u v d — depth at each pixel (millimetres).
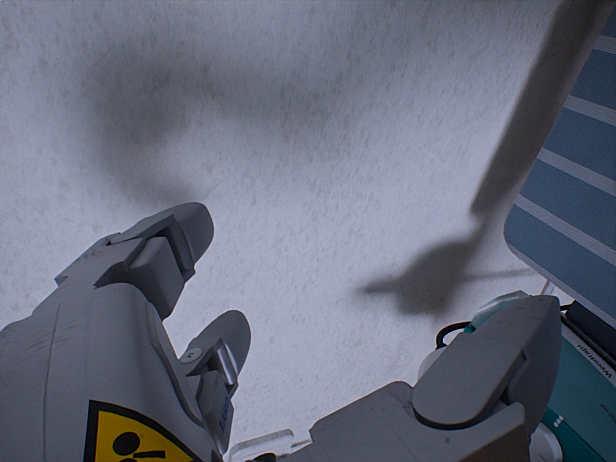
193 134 289
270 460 528
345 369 525
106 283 118
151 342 88
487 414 82
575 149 349
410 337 549
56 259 296
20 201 266
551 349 103
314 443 83
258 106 297
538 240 381
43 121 248
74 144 261
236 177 320
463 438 75
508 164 445
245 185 327
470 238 488
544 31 370
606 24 326
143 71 256
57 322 90
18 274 290
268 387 478
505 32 353
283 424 532
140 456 64
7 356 83
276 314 419
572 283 356
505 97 392
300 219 368
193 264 172
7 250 279
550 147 367
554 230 367
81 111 253
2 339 90
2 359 82
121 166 280
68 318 91
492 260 532
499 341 95
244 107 294
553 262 370
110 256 132
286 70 292
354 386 555
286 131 317
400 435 79
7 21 218
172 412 76
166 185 300
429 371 92
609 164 327
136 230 153
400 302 497
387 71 326
